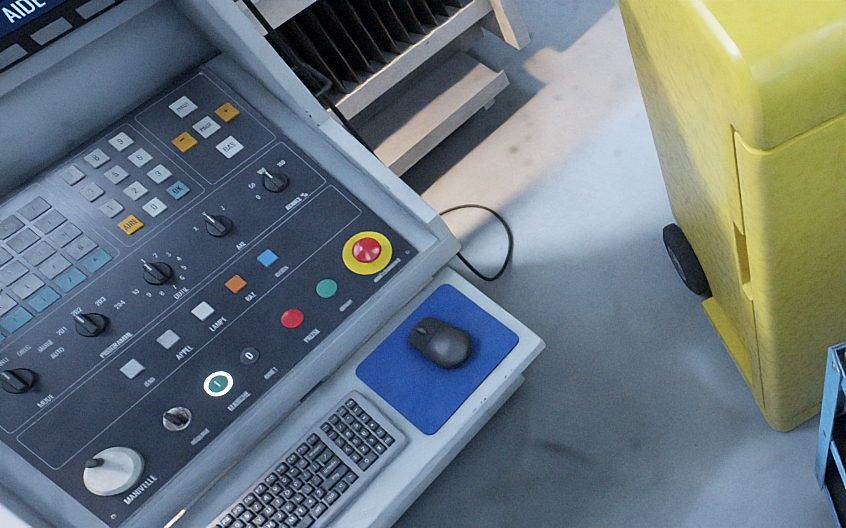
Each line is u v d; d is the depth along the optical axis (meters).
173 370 1.082
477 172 2.288
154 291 1.100
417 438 1.158
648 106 1.570
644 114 2.413
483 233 2.172
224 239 1.150
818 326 1.432
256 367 1.118
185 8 1.158
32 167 1.119
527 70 2.514
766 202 0.995
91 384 1.045
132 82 1.174
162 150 1.154
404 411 1.176
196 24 1.210
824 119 0.920
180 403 1.074
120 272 1.092
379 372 1.211
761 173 0.941
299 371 1.157
